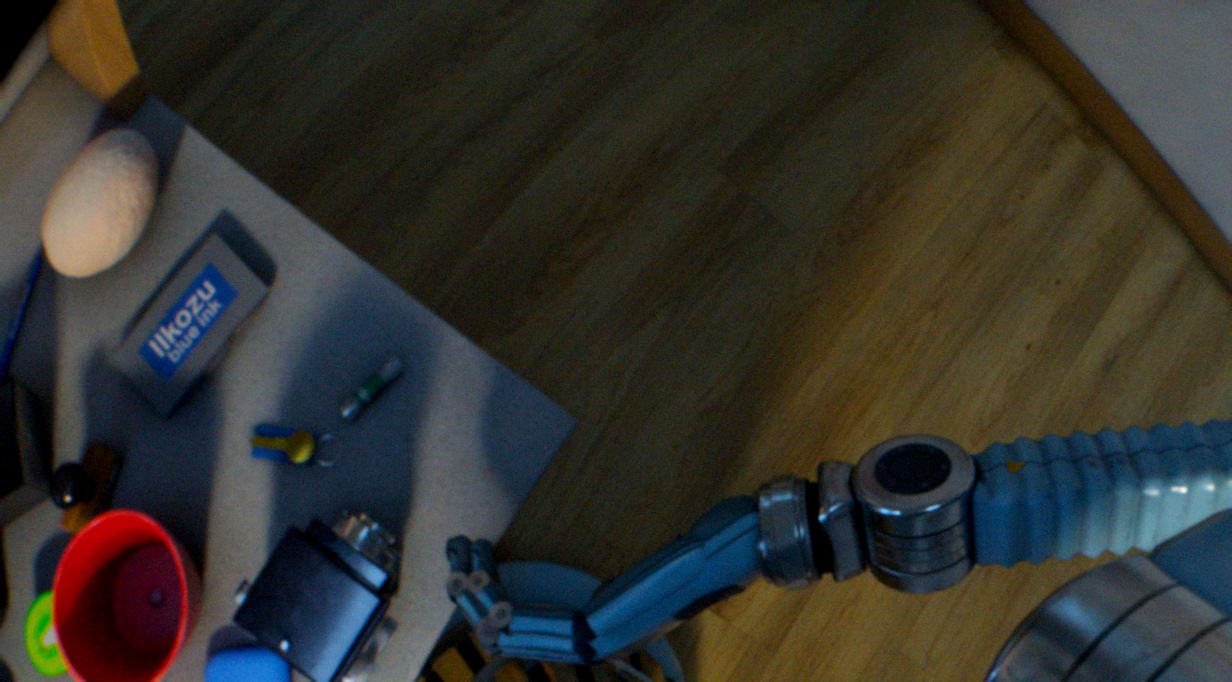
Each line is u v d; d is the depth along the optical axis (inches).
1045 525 18.65
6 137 6.76
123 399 13.91
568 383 46.87
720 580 18.07
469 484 20.73
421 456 19.79
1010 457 18.81
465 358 20.06
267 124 31.31
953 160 60.01
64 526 12.78
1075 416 69.97
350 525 15.85
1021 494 18.15
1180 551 11.24
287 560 14.00
